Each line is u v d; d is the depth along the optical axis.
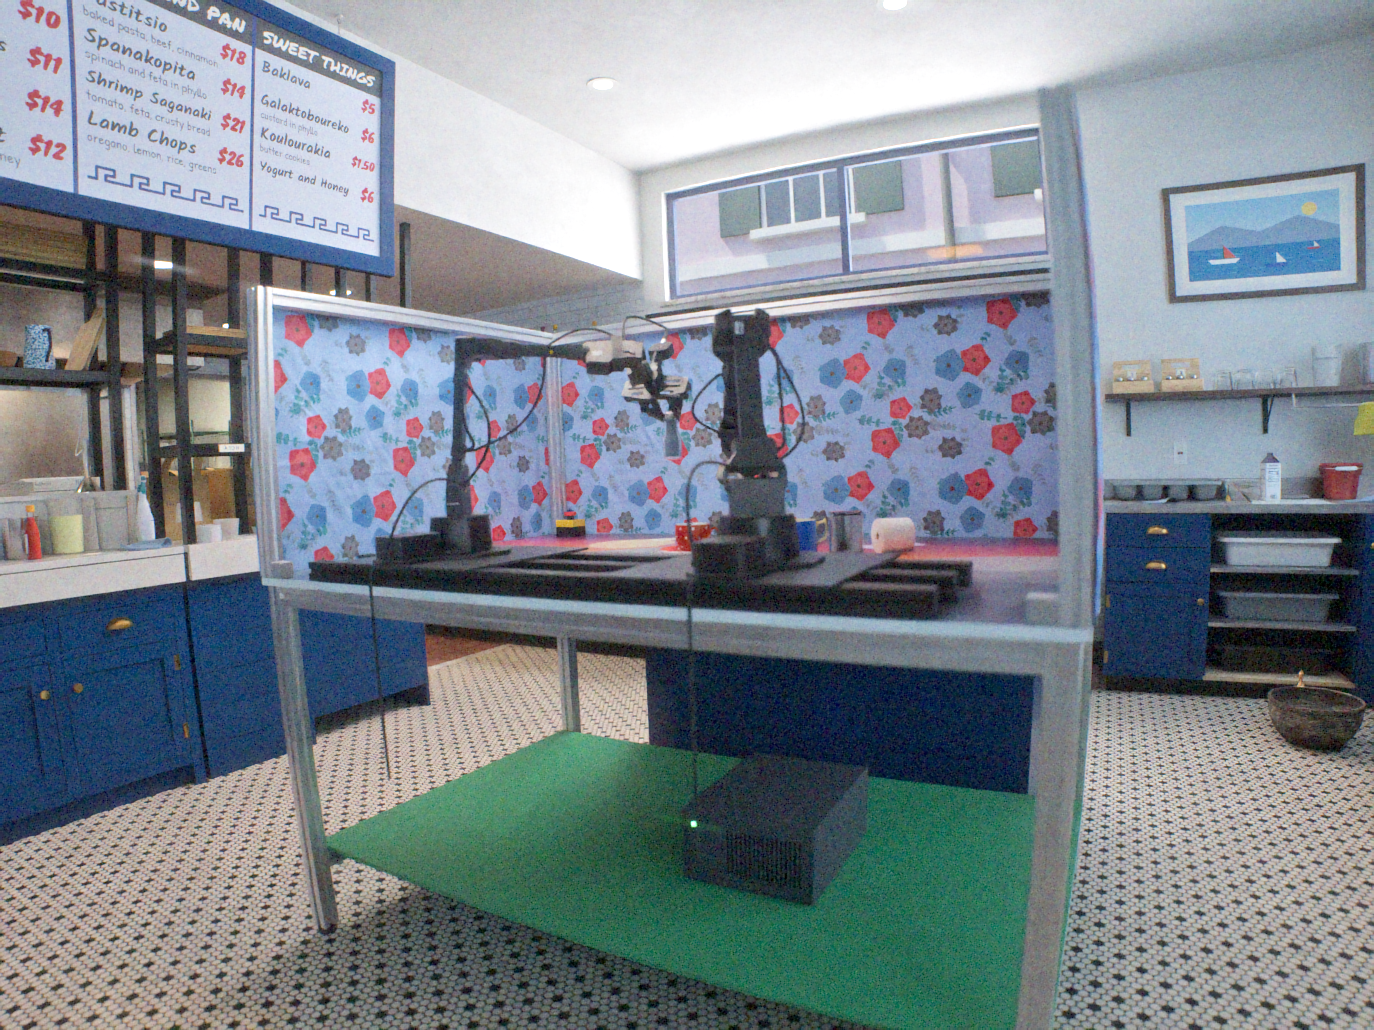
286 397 1.811
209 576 2.802
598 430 2.624
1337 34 3.145
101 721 2.467
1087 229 0.947
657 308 5.171
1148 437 3.814
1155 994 1.445
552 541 2.427
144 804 2.568
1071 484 0.917
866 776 1.826
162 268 3.948
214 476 3.305
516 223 4.093
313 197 2.908
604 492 2.636
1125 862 1.991
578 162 4.550
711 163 4.881
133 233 3.337
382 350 2.064
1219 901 1.744
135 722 2.574
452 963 1.719
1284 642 3.447
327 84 2.918
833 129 4.424
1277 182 3.367
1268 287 3.442
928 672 2.259
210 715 2.839
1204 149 3.520
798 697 2.473
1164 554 3.336
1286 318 3.426
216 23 2.486
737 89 3.894
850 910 1.506
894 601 1.058
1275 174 3.378
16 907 1.867
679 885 1.647
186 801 2.612
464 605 1.438
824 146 4.510
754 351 1.350
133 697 2.571
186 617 2.792
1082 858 2.044
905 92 3.909
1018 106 3.944
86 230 2.850
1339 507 2.950
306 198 2.880
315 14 2.908
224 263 4.001
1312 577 3.457
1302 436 3.442
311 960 1.705
